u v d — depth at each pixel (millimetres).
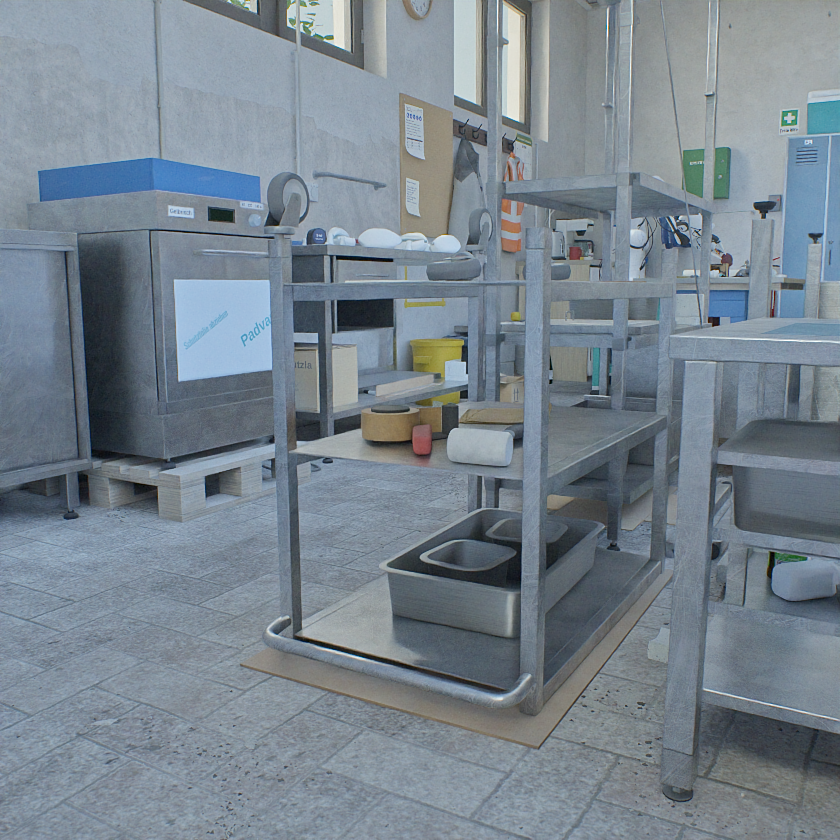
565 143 7014
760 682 1119
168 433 2482
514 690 1272
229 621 1724
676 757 1093
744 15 6616
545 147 6650
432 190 5131
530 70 6657
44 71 2834
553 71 6682
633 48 1966
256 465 2728
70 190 2570
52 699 1390
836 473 983
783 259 6260
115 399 2554
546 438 1267
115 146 3114
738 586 1388
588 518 2472
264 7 3940
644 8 7001
